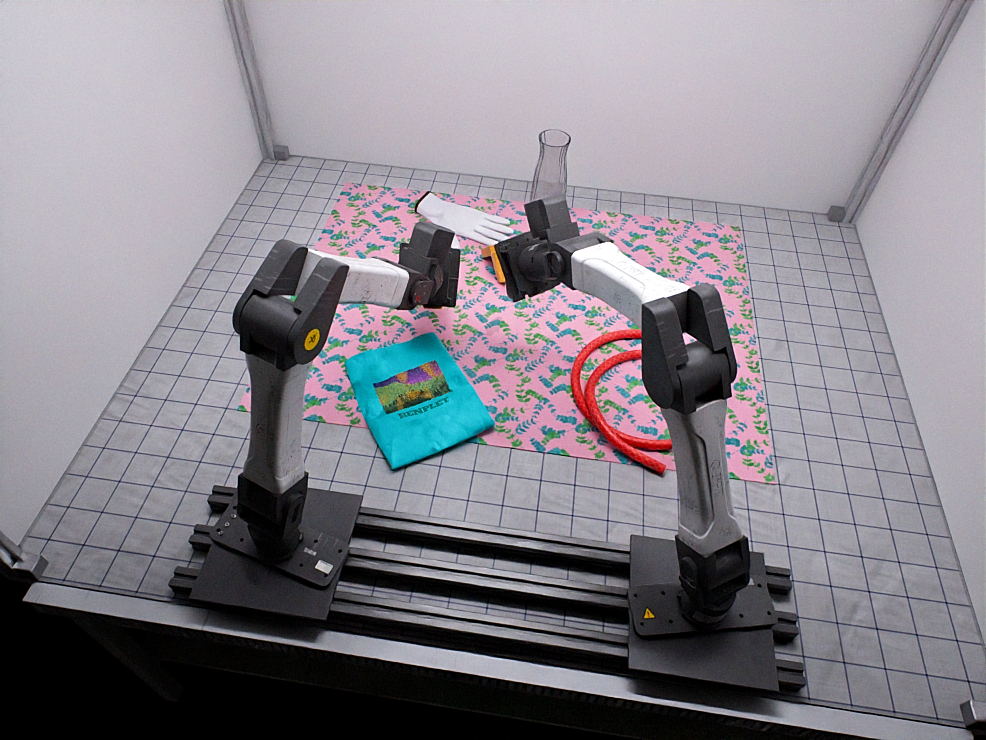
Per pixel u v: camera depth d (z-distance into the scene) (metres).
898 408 1.262
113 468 1.135
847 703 0.933
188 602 0.996
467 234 1.523
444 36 1.446
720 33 1.363
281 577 0.987
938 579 1.051
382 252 1.494
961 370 1.128
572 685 0.941
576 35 1.406
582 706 1.368
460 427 1.171
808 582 1.043
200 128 1.404
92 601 0.996
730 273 1.482
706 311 0.785
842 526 1.105
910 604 1.025
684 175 1.610
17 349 0.991
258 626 0.980
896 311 1.365
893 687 0.948
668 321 0.770
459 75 1.506
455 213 1.555
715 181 1.610
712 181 1.611
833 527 1.103
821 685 0.947
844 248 1.552
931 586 1.044
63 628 1.662
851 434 1.222
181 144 1.343
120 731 1.523
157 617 0.984
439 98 1.553
